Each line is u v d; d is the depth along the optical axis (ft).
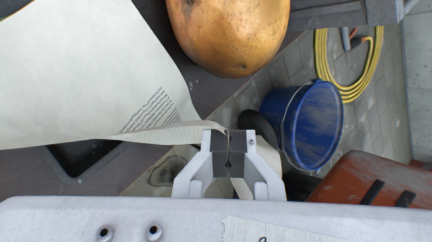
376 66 5.665
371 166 1.420
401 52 6.097
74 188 0.948
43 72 0.809
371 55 5.503
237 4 0.756
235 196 2.924
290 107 3.515
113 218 0.358
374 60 5.496
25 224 0.358
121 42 0.896
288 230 0.338
